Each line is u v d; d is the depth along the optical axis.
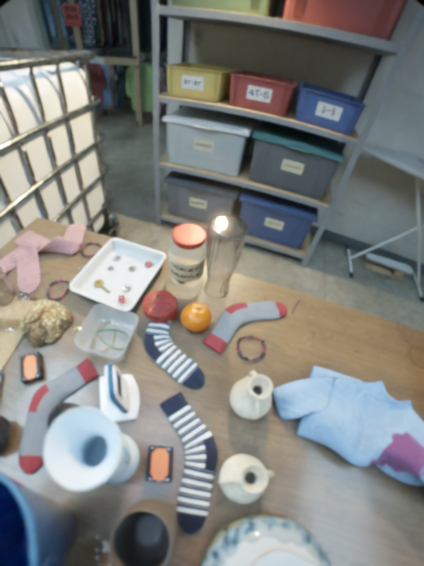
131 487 0.364
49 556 0.177
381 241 1.983
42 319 0.501
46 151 0.974
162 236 1.942
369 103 1.327
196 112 1.531
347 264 1.978
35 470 0.352
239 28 1.246
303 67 1.305
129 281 0.645
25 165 0.883
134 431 0.425
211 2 0.941
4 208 0.820
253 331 0.592
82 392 0.457
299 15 0.896
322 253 2.028
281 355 0.558
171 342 0.543
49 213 1.115
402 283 1.919
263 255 1.923
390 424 0.429
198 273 0.624
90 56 0.988
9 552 0.263
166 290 0.643
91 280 0.633
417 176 1.220
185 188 1.748
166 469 0.379
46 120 0.913
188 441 0.417
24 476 0.347
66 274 0.641
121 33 3.307
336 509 0.364
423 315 1.710
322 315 0.643
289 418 0.452
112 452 0.269
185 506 0.349
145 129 3.586
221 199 1.729
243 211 1.753
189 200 1.817
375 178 1.646
